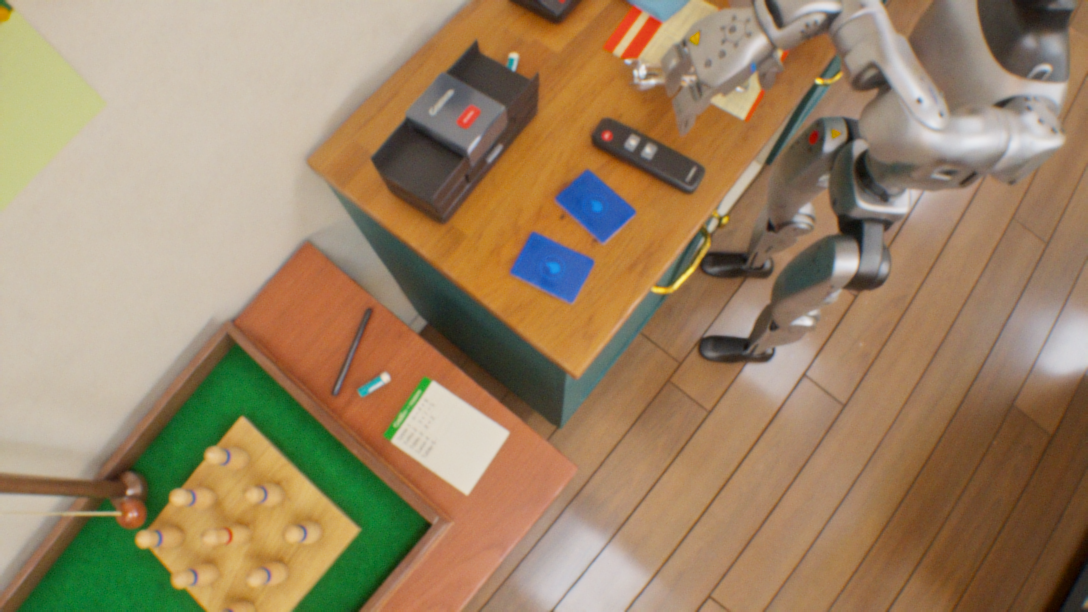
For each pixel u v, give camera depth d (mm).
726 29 620
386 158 788
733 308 1704
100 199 625
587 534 1580
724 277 1719
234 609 778
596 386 1672
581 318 786
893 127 536
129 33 531
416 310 1628
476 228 823
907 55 529
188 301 861
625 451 1626
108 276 703
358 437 908
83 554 872
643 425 1640
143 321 805
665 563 1553
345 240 1118
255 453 880
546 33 895
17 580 824
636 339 1697
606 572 1555
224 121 705
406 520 866
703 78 640
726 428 1626
